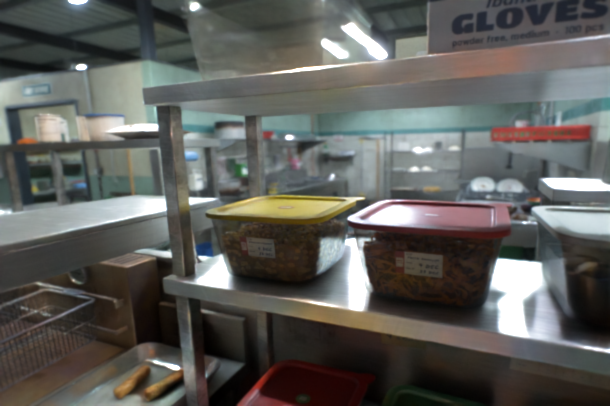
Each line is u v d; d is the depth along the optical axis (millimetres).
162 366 874
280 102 516
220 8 4504
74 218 586
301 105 560
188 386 613
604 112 2047
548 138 2267
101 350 930
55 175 1450
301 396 688
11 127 4223
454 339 401
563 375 640
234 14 4717
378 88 405
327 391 702
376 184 6374
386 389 784
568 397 644
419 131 5931
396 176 6212
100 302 949
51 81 3803
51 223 549
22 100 4046
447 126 5751
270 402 675
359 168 6442
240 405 662
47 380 814
